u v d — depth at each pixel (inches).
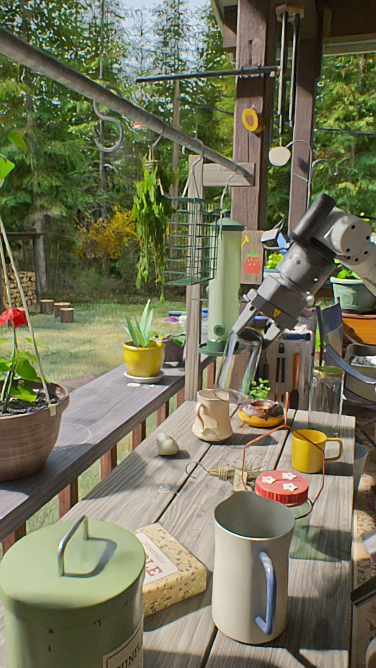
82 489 169.02
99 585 16.22
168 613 22.81
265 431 44.08
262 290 37.34
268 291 36.76
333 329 117.96
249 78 92.52
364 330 148.30
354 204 626.92
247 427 44.91
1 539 29.95
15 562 17.28
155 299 599.75
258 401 47.09
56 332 427.78
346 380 110.20
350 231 34.26
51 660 15.71
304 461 36.21
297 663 20.28
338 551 27.52
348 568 26.13
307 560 26.71
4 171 28.82
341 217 34.97
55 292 673.32
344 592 24.36
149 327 58.74
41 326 453.08
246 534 23.54
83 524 18.36
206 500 32.52
